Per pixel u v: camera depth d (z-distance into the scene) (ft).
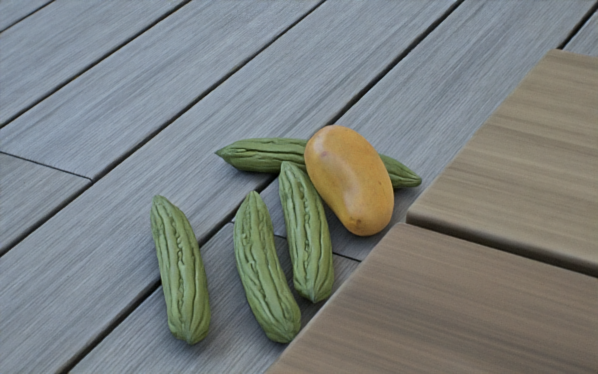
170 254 3.491
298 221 3.607
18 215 3.862
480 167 1.212
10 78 4.599
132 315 3.444
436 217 1.148
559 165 1.211
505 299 1.044
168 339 3.356
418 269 1.081
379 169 3.702
